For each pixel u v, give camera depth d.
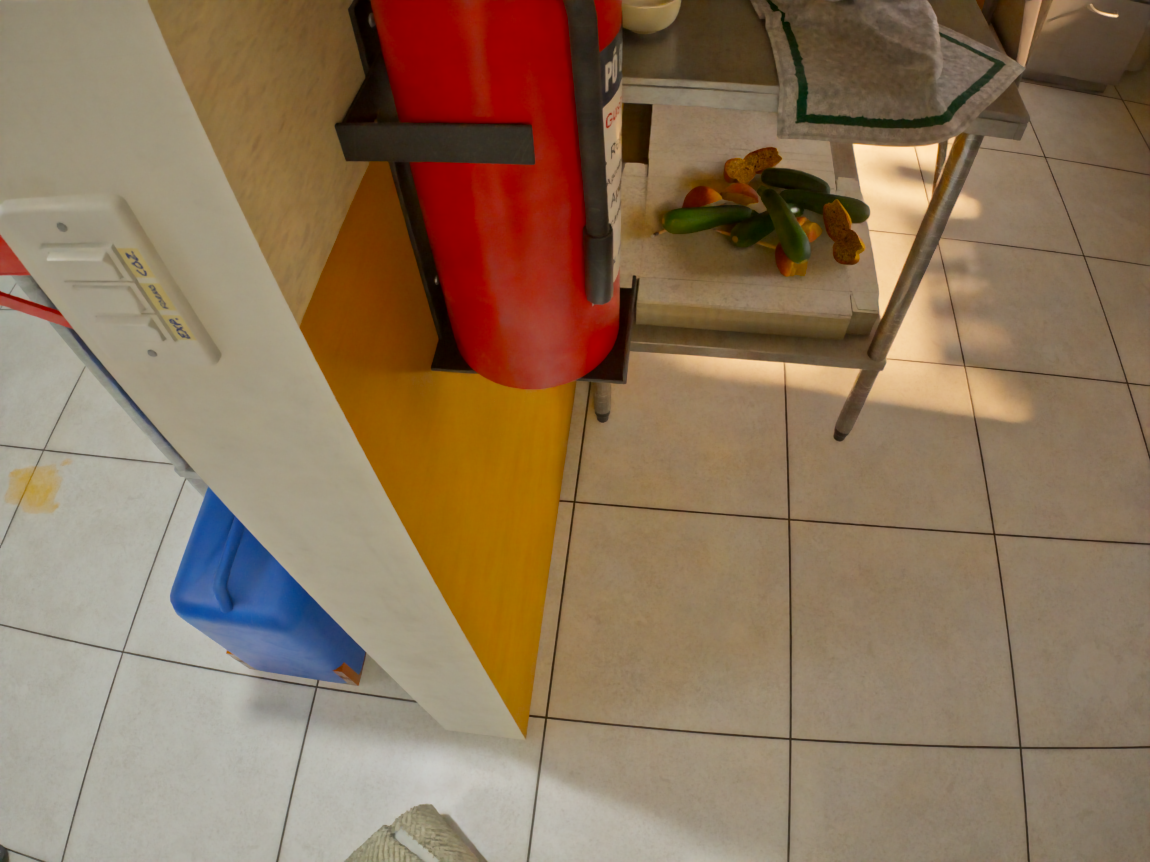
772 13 0.986
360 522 0.576
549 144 0.402
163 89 0.254
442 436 0.663
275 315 0.367
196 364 0.397
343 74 0.388
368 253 0.456
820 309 1.392
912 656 1.416
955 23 1.023
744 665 1.419
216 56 0.269
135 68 0.246
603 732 1.360
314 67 0.353
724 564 1.528
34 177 0.294
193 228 0.317
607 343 0.592
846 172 1.702
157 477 1.658
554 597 1.499
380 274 0.480
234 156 0.295
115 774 1.309
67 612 1.484
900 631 1.443
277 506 0.569
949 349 1.804
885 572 1.509
